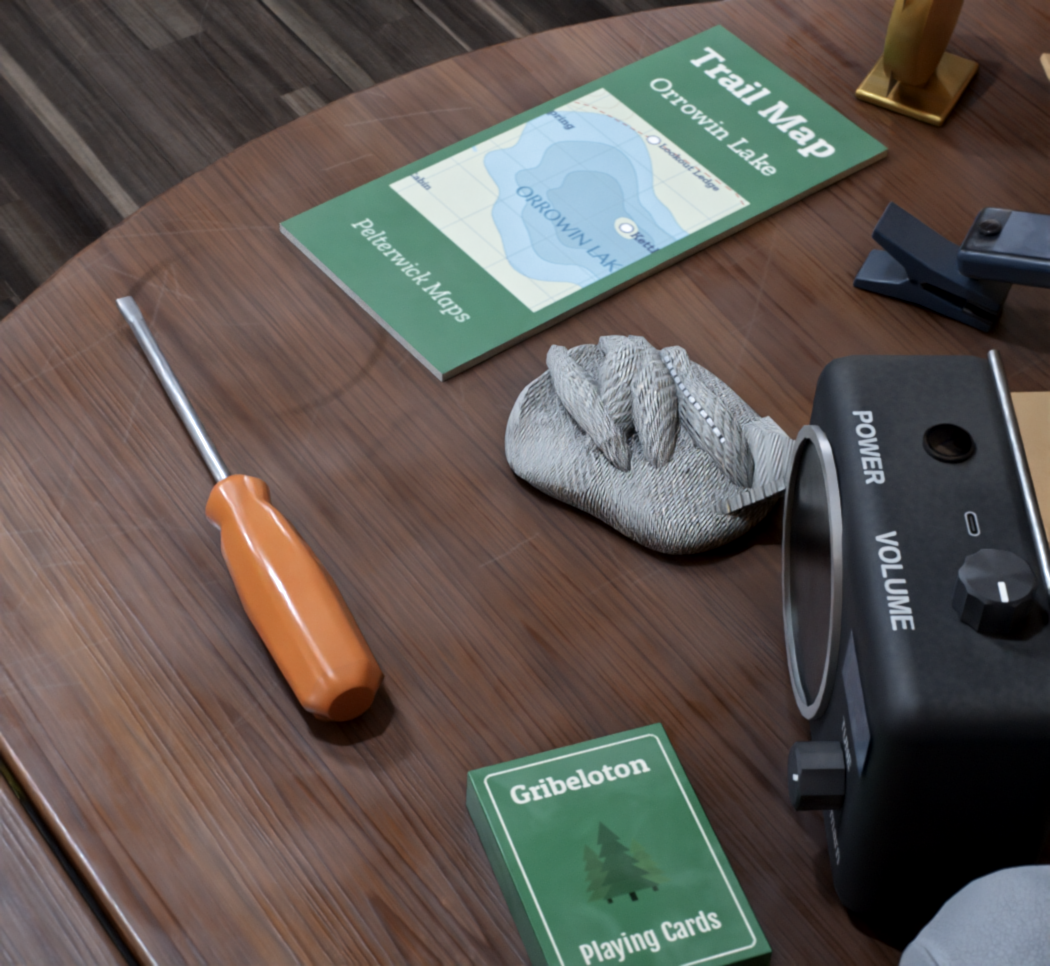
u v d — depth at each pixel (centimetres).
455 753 79.0
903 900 73.8
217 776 77.8
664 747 77.3
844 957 74.3
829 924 75.1
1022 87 104.9
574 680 81.3
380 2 231.5
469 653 81.8
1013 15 108.6
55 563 83.6
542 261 94.9
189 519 85.3
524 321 92.5
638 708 80.6
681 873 74.0
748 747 79.7
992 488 73.7
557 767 76.5
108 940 73.6
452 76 103.3
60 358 90.5
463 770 78.5
